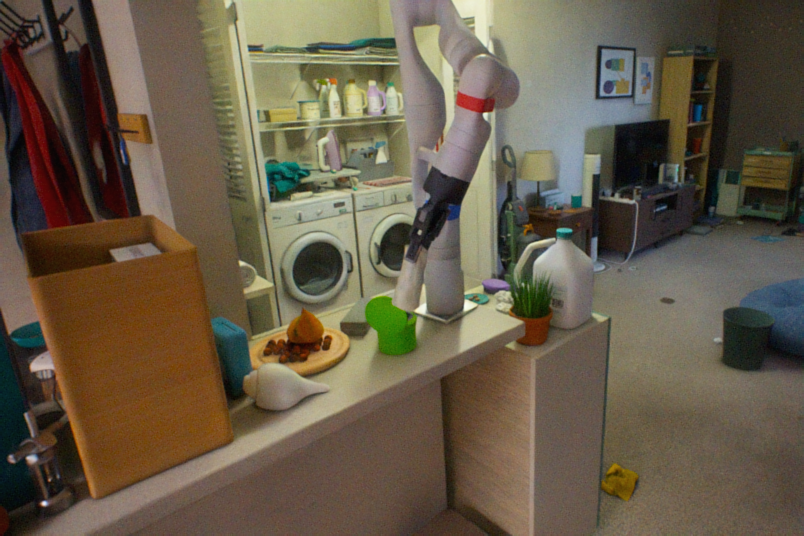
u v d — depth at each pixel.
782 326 2.782
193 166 1.042
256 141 2.231
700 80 5.312
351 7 3.842
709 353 2.948
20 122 1.690
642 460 2.119
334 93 3.526
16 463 0.711
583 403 1.496
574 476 1.547
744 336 2.692
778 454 2.130
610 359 2.916
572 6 3.991
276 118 3.272
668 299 3.707
